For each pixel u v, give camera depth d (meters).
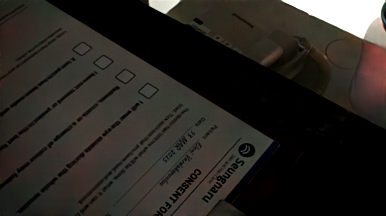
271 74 0.439
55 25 0.457
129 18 0.473
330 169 0.385
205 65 0.442
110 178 0.368
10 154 0.376
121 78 0.424
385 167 0.389
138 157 0.379
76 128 0.392
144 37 0.459
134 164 0.375
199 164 0.378
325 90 0.848
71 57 0.435
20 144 0.381
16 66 0.426
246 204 0.361
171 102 0.411
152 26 0.468
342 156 0.393
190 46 0.455
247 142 0.391
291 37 0.829
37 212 0.350
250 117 0.407
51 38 0.447
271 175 0.376
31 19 0.460
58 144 0.383
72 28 0.456
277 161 0.384
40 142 0.383
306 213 0.363
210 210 0.356
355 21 2.060
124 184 0.365
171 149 0.385
